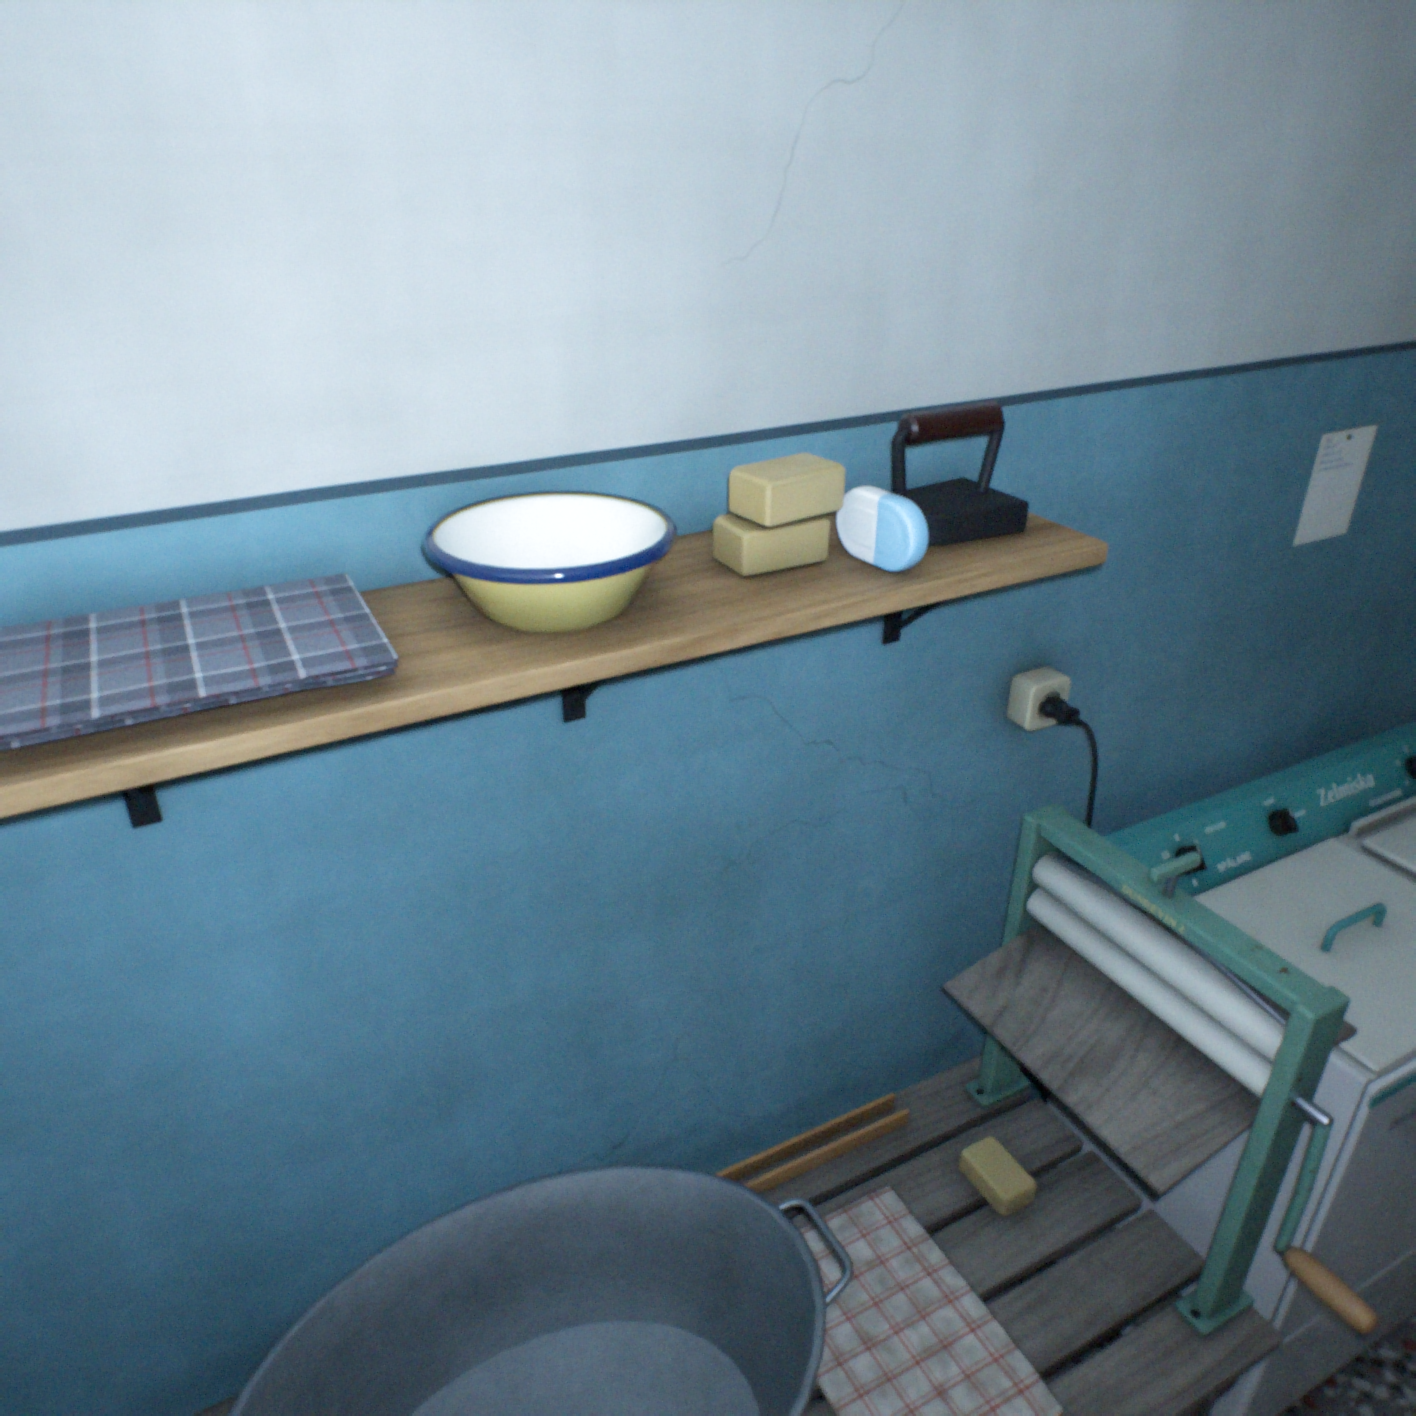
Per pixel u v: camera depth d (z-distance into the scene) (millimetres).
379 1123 1201
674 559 1002
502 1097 1274
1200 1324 1273
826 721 1267
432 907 1113
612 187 896
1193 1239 1555
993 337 1147
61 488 799
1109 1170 1475
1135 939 1253
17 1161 1011
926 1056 1666
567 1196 1219
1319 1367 1637
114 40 707
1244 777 1765
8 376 755
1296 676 1712
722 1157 1527
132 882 951
